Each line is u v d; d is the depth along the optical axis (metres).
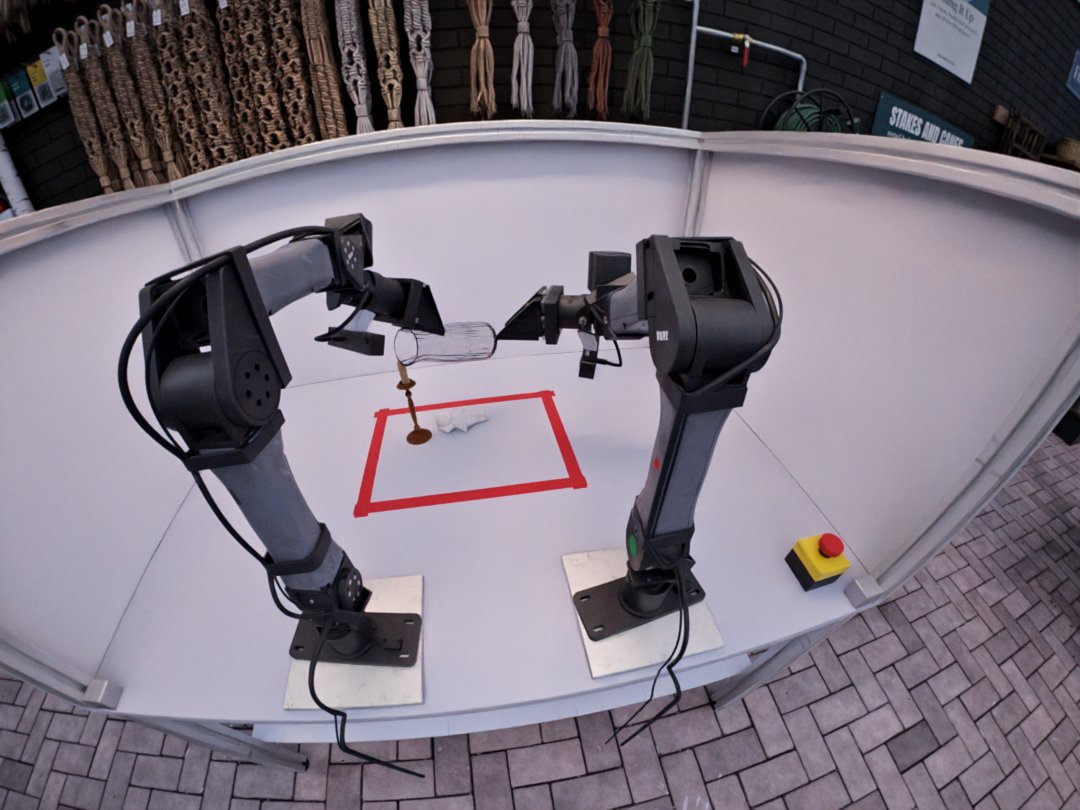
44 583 0.360
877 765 0.781
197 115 0.787
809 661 1.051
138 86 0.670
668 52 0.945
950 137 1.081
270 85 0.767
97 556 0.464
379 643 0.473
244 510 0.305
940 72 0.888
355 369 1.045
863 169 0.408
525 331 0.614
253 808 0.775
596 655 0.467
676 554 0.431
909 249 0.381
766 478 0.709
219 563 0.585
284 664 0.463
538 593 0.550
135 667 0.432
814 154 0.452
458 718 0.810
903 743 0.806
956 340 0.347
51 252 0.372
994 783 0.636
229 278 0.215
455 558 0.598
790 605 0.507
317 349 0.981
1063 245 0.197
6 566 0.306
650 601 0.468
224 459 0.258
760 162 0.609
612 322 0.465
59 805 0.638
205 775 0.818
